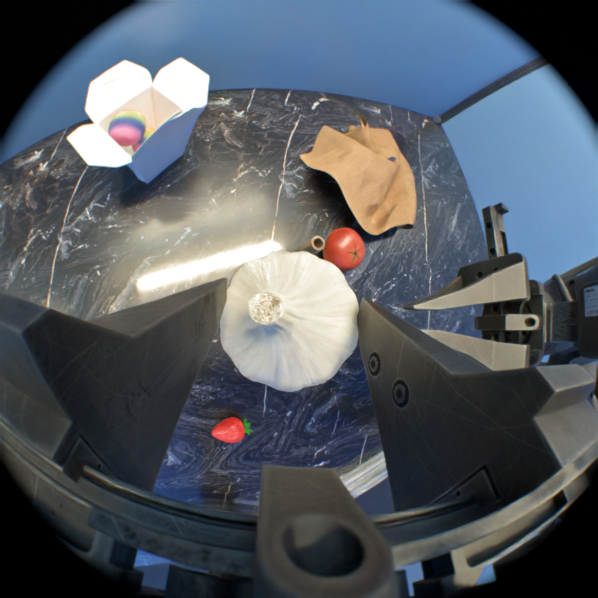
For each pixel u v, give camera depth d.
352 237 0.337
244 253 0.339
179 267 0.304
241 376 0.329
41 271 0.219
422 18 0.191
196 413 0.301
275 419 0.344
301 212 0.374
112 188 0.265
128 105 0.204
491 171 0.498
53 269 0.228
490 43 0.208
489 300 0.116
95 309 0.256
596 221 0.267
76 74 0.139
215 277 0.322
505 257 0.121
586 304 0.083
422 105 0.488
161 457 0.055
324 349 0.091
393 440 0.064
